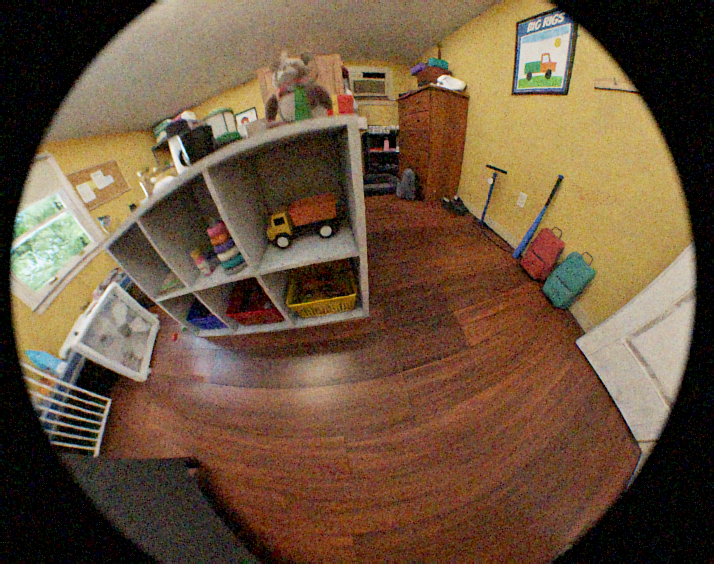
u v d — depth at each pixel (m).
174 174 0.266
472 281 0.791
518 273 0.783
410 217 1.337
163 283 0.452
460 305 0.700
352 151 0.267
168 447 0.234
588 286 0.369
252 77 0.909
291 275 0.731
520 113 0.424
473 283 0.780
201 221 0.504
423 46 0.599
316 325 0.708
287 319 0.651
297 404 0.481
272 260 0.477
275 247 0.528
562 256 0.542
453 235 1.113
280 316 0.678
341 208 0.646
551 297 0.558
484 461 0.240
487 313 0.643
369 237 1.152
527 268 0.735
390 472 0.294
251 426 0.404
